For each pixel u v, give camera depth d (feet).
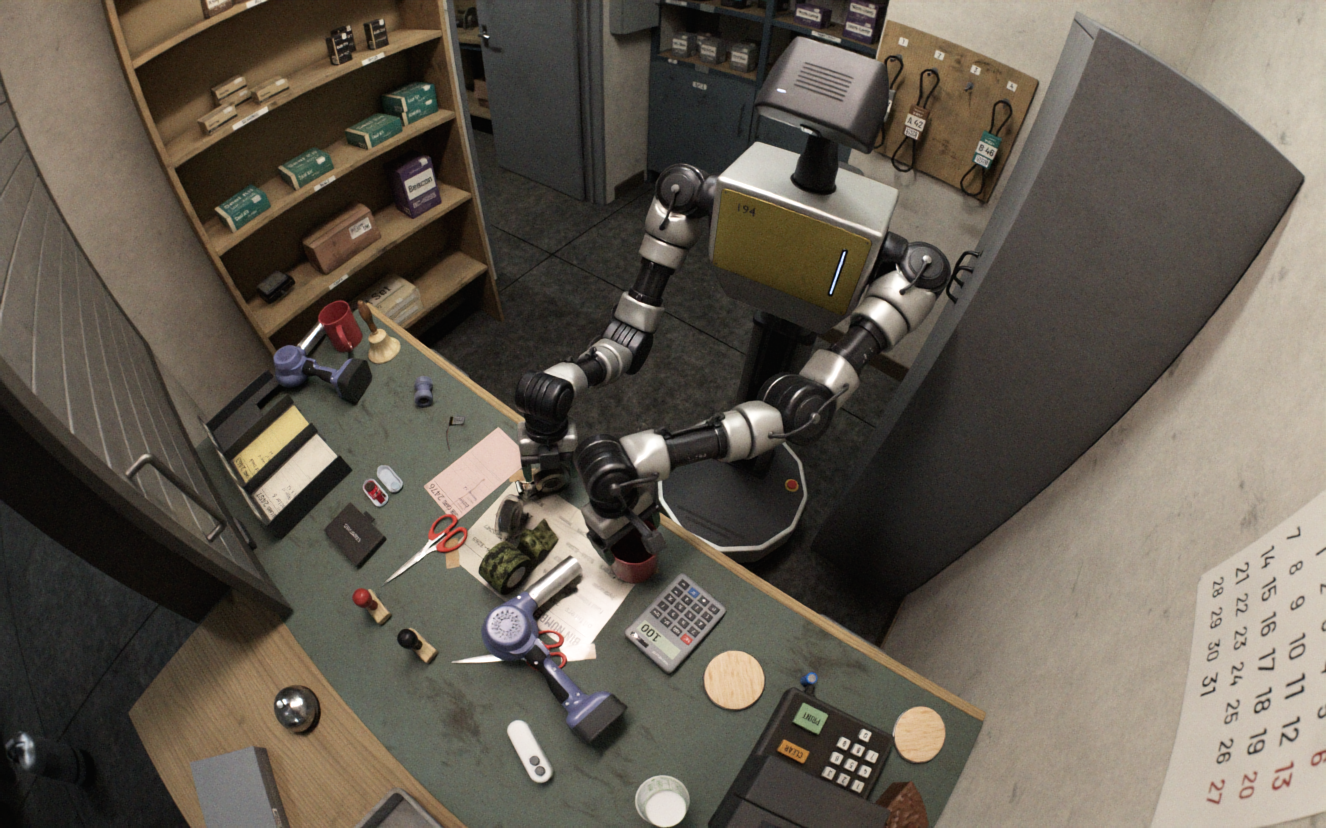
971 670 2.922
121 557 1.712
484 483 3.107
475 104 12.188
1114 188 1.931
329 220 5.248
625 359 3.238
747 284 3.156
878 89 2.010
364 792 1.971
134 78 2.162
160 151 2.748
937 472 4.081
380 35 4.104
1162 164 1.666
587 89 8.386
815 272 2.824
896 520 4.826
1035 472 3.406
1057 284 2.490
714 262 3.131
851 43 6.566
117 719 3.741
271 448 3.021
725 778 2.199
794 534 6.338
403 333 3.821
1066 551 2.606
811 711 2.230
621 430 7.132
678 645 2.555
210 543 2.015
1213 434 1.592
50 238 1.744
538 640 2.384
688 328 8.338
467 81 13.744
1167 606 1.435
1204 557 1.338
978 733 2.287
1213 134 1.367
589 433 7.077
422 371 3.605
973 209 5.453
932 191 5.648
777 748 2.151
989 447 3.566
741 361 7.979
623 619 2.678
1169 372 2.222
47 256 1.589
